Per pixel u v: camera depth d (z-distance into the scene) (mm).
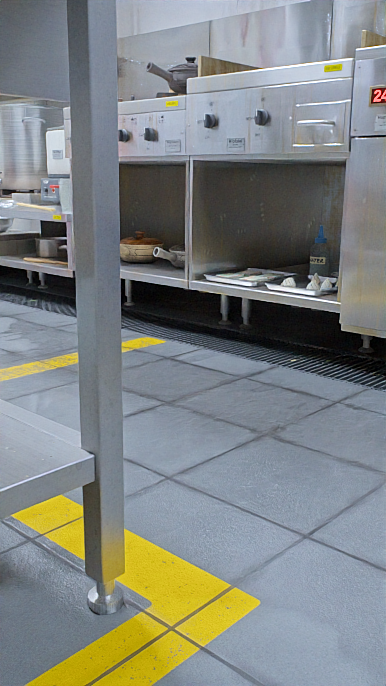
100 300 739
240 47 2954
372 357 2082
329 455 1334
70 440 825
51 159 3014
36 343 2209
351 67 1724
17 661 756
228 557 970
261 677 736
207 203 2261
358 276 1815
